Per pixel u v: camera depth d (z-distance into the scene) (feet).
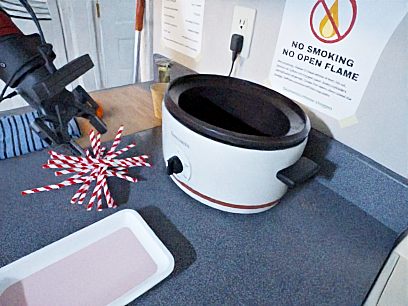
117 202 1.474
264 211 1.528
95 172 1.534
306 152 1.817
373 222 1.530
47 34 5.175
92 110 1.638
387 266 1.268
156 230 1.341
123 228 1.315
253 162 1.192
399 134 1.354
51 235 1.245
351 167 1.590
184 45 2.566
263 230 1.410
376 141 1.471
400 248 1.331
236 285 1.140
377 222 1.532
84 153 1.501
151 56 3.085
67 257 1.146
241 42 1.955
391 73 1.287
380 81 1.341
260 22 1.812
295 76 1.750
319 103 1.682
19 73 1.245
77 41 5.197
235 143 1.163
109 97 2.607
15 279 1.026
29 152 1.765
